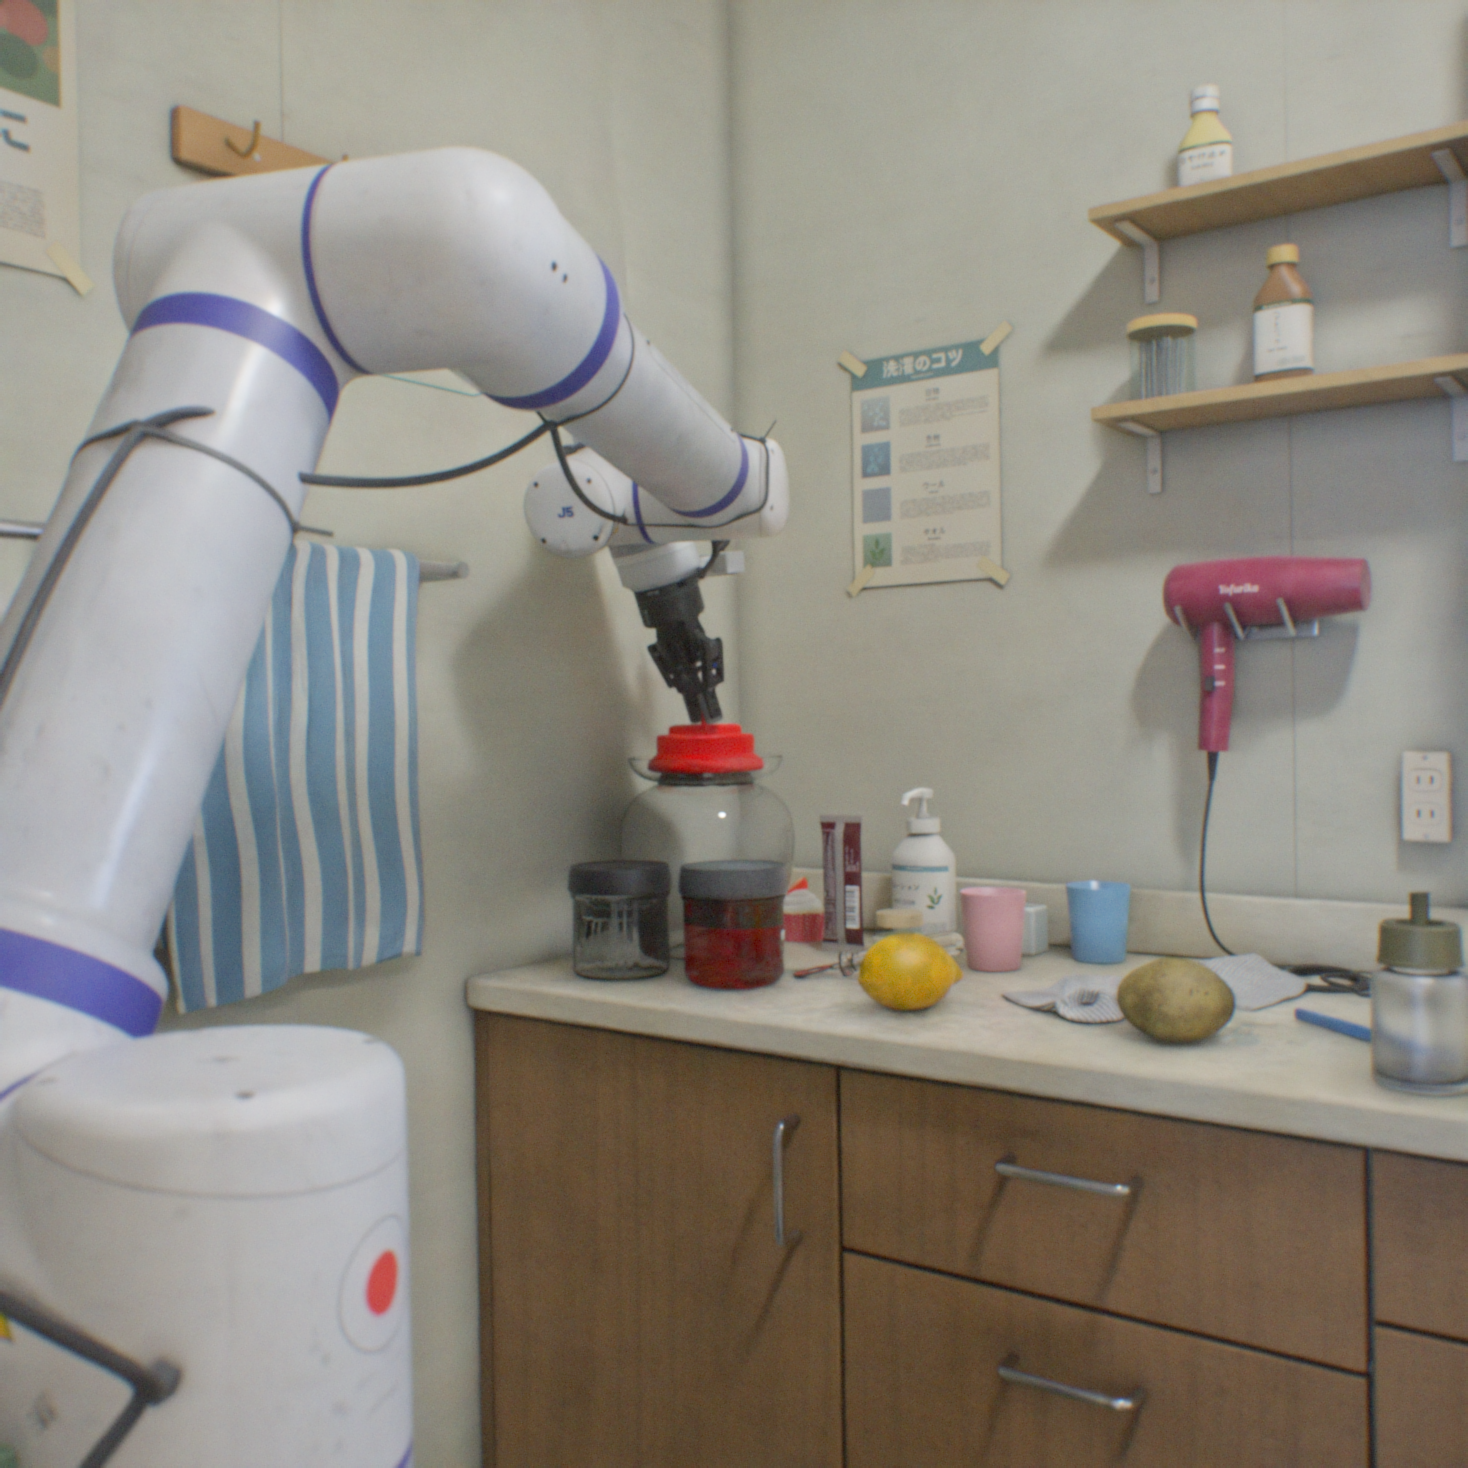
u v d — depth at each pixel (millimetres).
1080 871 1722
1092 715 1710
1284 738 1581
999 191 1770
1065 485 1726
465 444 1599
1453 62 1471
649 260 1864
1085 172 1705
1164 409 1533
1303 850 1571
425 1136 1543
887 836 1878
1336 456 1544
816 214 1927
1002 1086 1207
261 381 855
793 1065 1344
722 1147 1395
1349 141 1531
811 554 1940
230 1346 546
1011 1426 1219
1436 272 1484
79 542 779
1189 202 1526
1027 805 1761
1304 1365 1077
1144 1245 1148
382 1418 594
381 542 1501
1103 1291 1169
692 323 1937
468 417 1603
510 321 887
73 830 709
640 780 1840
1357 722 1536
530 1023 1544
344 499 1462
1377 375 1407
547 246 883
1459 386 1421
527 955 1671
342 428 1461
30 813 703
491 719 1627
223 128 1333
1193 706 1639
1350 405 1523
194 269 877
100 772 726
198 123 1312
